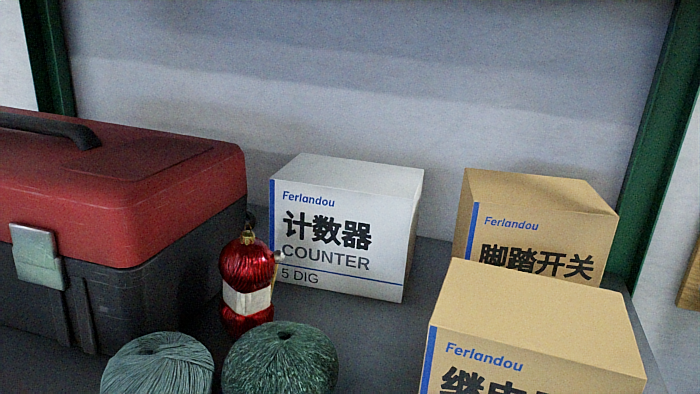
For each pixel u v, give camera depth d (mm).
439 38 596
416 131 643
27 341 427
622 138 579
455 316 328
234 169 493
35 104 800
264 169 726
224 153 479
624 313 348
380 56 622
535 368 306
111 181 383
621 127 575
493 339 309
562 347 306
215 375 406
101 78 748
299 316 490
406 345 461
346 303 517
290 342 367
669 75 536
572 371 299
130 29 706
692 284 584
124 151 446
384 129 654
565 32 557
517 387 314
